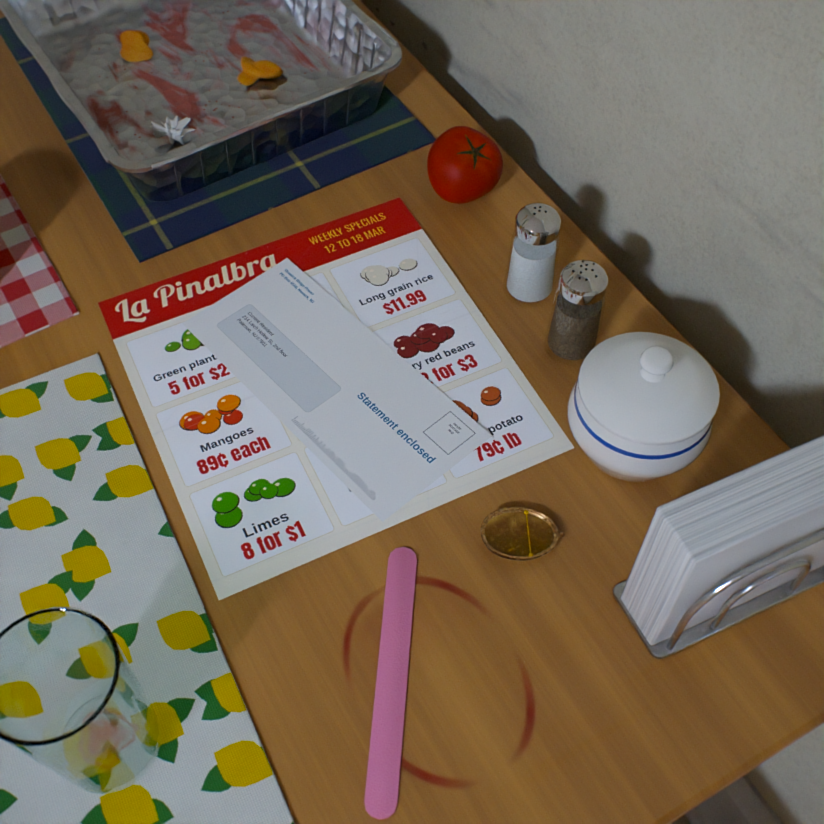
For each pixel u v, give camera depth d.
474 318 0.782
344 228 0.844
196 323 0.785
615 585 0.648
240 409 0.737
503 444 0.716
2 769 0.589
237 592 0.654
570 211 0.914
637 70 0.738
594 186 0.859
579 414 0.664
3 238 0.843
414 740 0.596
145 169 0.796
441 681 0.617
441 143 0.823
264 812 0.572
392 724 0.600
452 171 0.815
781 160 0.646
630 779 0.581
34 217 0.861
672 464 0.652
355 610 0.645
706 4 0.645
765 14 0.604
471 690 0.613
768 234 0.688
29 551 0.672
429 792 0.579
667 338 0.674
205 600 0.652
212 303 0.799
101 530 0.680
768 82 0.626
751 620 0.635
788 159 0.640
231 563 0.666
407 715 0.605
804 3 0.575
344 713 0.607
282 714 0.607
